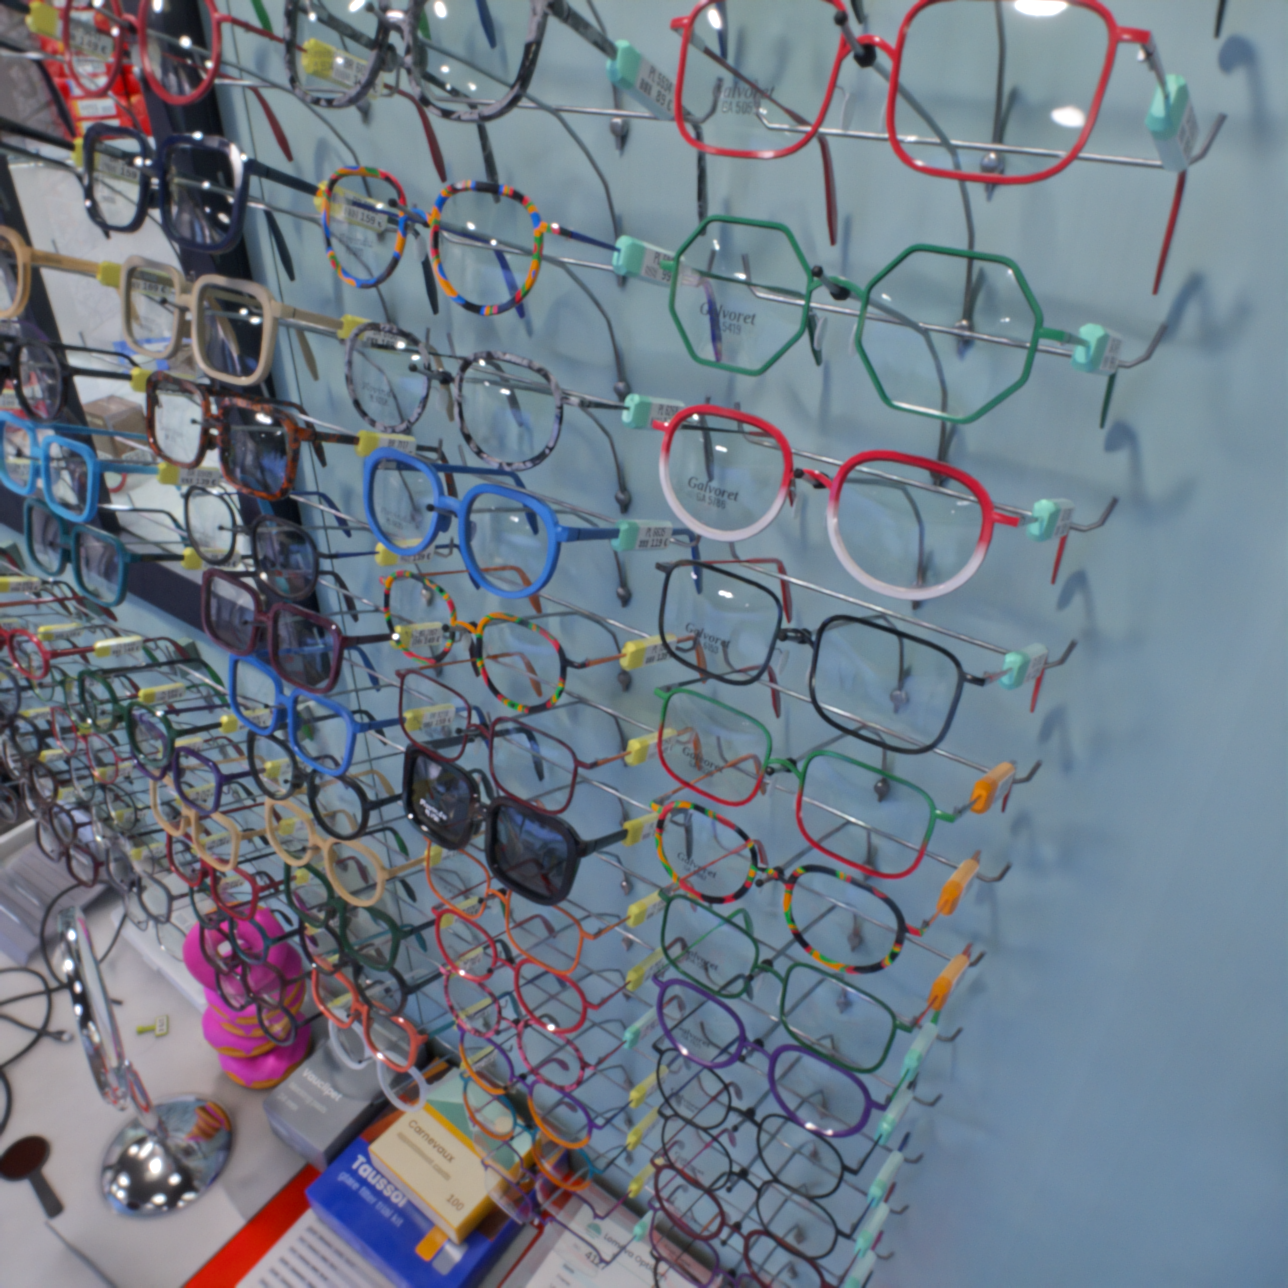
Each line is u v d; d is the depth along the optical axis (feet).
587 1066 2.133
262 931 2.959
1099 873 1.662
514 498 1.440
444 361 2.021
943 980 1.601
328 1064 3.585
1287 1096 1.642
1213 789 1.477
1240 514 1.285
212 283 1.634
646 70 1.223
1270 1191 1.752
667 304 1.650
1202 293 1.198
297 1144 3.442
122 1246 3.246
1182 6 1.082
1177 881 1.582
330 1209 3.204
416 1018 3.701
